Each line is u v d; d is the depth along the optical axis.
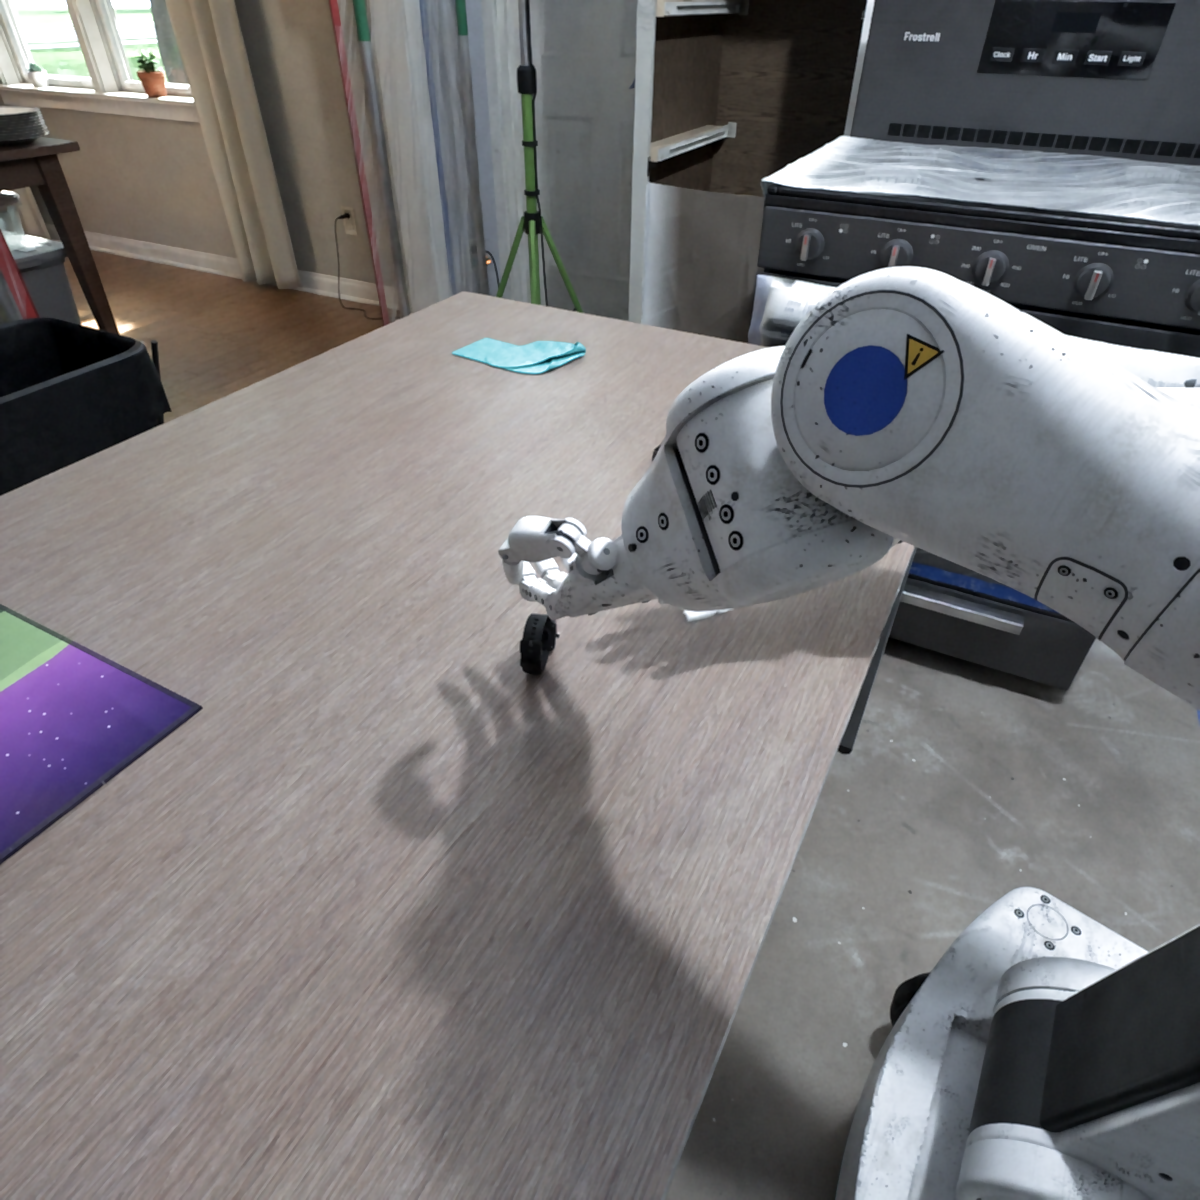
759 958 1.174
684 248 2.207
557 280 3.216
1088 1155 0.531
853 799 1.408
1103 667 1.689
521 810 0.502
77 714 0.562
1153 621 0.224
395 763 0.532
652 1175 0.348
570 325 1.235
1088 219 1.127
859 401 0.264
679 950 0.430
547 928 0.439
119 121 3.743
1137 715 1.577
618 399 1.012
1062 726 1.552
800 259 1.304
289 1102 0.370
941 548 0.262
